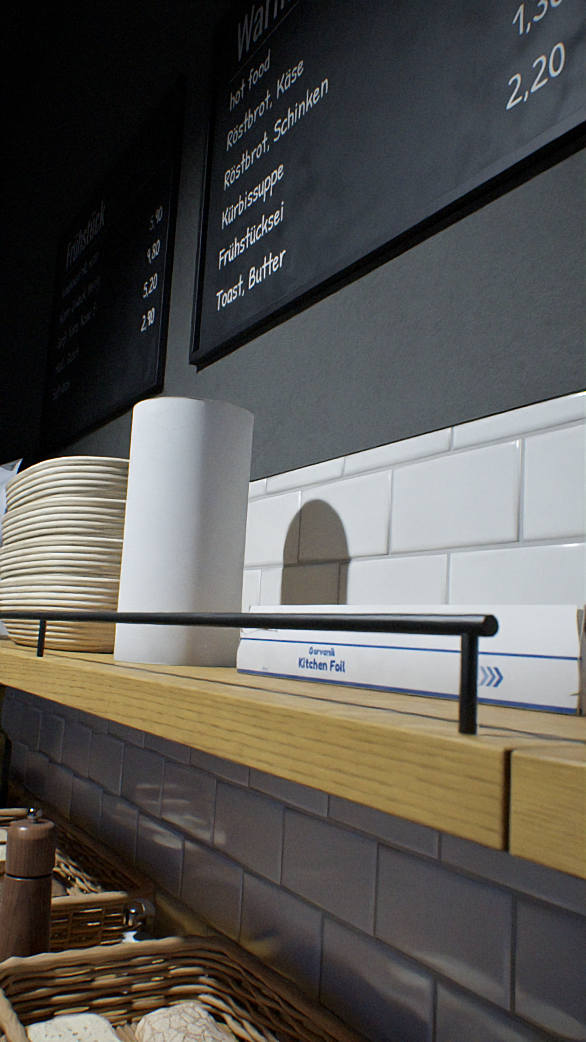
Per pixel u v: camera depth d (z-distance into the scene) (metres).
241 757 0.386
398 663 0.487
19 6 2.146
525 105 0.640
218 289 1.104
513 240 0.641
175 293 1.251
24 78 2.428
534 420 0.602
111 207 1.580
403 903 0.664
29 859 0.820
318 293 0.885
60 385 1.758
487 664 0.431
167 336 1.258
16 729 1.772
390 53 0.811
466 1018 0.593
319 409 0.858
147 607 0.731
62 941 0.927
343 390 0.824
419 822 0.278
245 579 0.956
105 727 1.301
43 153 2.202
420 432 0.712
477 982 0.589
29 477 1.009
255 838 0.872
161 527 0.738
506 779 0.249
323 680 0.545
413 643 0.479
